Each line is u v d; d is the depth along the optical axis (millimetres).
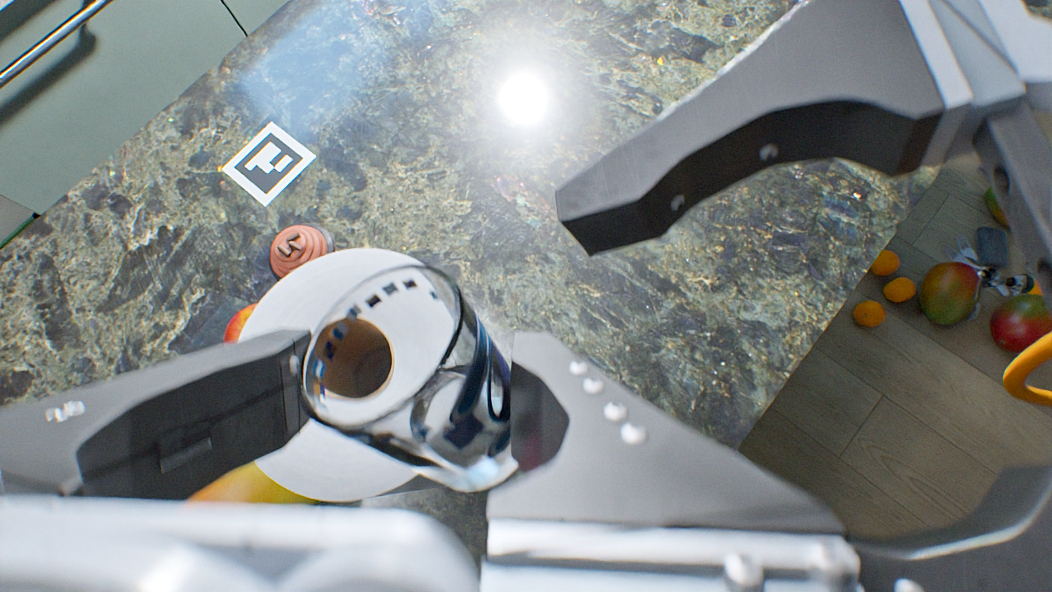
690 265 493
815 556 56
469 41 605
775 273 483
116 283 547
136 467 96
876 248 481
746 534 60
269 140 587
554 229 519
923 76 100
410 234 532
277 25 642
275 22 644
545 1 613
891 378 1165
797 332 464
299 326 263
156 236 561
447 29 614
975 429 1116
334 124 586
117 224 571
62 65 655
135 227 567
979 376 1149
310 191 560
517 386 117
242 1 774
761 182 513
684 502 65
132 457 94
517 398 118
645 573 57
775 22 572
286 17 645
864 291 1232
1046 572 74
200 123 605
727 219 504
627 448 78
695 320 476
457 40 607
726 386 455
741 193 511
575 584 56
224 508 369
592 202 125
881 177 503
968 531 87
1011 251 1229
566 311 490
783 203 504
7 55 608
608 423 86
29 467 73
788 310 471
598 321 484
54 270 560
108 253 560
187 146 596
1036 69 98
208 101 614
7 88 628
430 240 528
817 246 487
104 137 747
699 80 558
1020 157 96
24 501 67
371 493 234
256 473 383
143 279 546
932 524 1068
